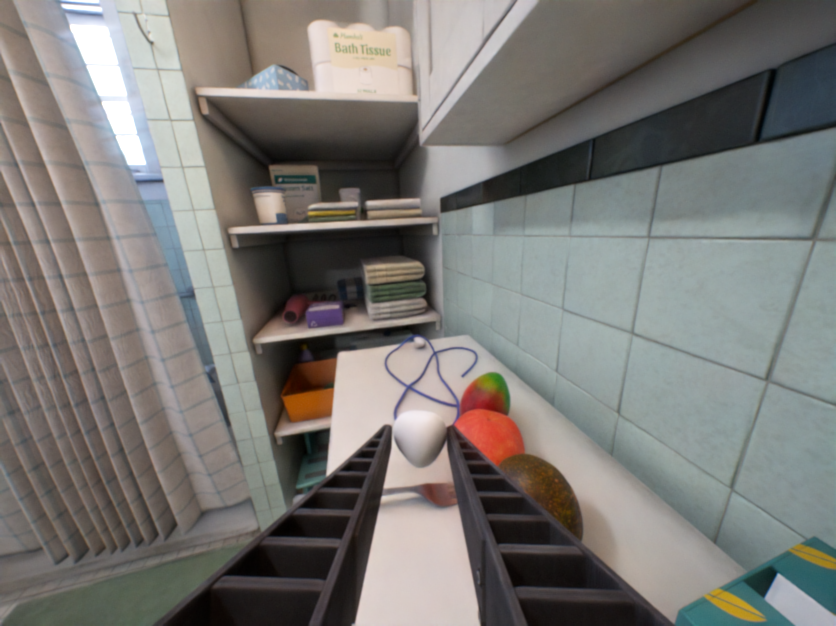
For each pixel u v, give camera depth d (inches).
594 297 14.37
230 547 40.68
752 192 8.39
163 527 36.37
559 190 15.89
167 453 35.02
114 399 31.54
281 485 41.74
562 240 16.09
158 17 25.78
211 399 36.38
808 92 7.13
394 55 33.51
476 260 27.49
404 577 9.10
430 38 15.87
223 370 35.16
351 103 32.61
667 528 10.07
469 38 11.21
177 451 36.54
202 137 29.67
